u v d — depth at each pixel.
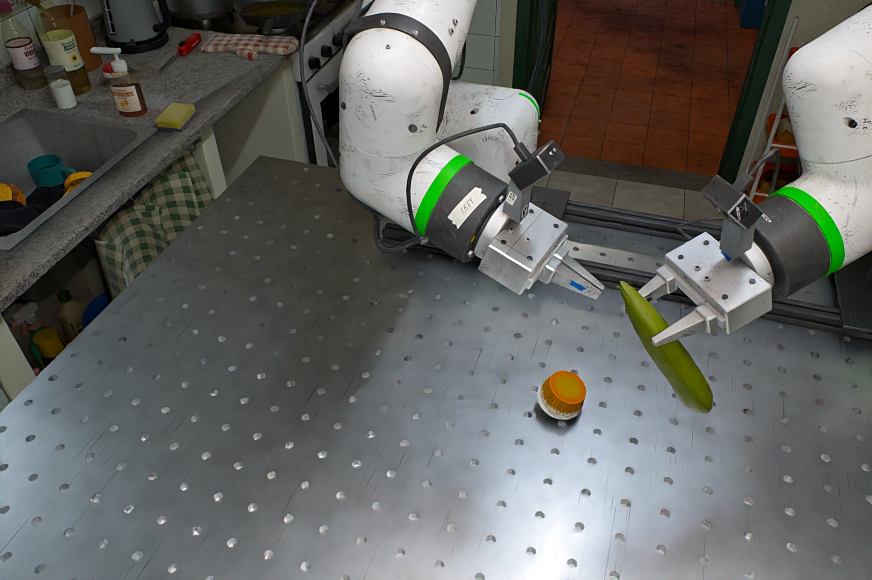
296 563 0.848
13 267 1.306
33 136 1.793
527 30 2.871
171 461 0.961
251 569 0.843
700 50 4.305
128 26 2.018
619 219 1.346
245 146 2.364
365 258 1.298
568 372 1.008
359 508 0.905
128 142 1.729
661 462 0.956
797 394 1.045
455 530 0.894
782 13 2.559
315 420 1.013
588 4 4.927
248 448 0.977
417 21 0.661
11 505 0.910
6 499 0.916
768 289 0.691
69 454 0.970
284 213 1.409
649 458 0.961
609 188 3.136
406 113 0.667
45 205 1.689
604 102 3.777
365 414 1.021
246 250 1.318
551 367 1.089
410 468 0.951
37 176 1.725
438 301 1.207
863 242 0.703
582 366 1.090
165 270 1.274
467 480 0.936
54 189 1.696
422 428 1.001
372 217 1.397
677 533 0.876
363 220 1.389
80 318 2.159
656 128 3.555
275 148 2.332
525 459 0.961
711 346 1.122
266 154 2.359
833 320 1.128
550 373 1.080
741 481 0.932
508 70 3.013
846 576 0.832
